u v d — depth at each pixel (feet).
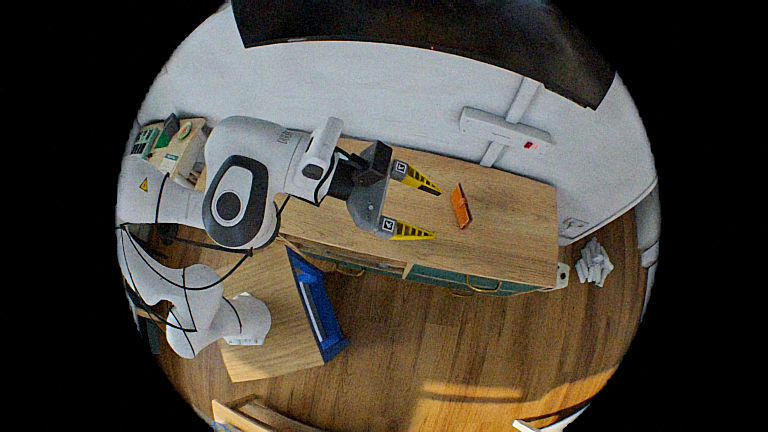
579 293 4.359
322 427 3.484
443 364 3.992
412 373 3.940
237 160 0.855
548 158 2.582
